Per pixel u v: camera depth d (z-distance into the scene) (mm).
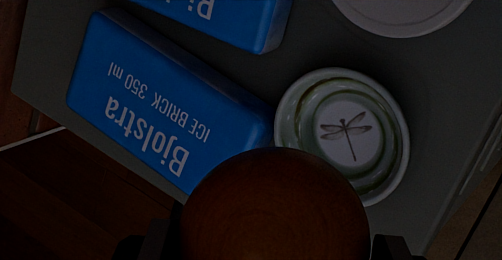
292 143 530
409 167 506
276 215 173
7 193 2023
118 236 1853
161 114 558
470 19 462
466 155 485
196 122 544
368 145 508
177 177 566
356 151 513
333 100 512
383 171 503
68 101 603
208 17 517
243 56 551
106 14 570
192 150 552
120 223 1838
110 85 577
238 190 179
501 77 461
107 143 640
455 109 481
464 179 504
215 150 542
